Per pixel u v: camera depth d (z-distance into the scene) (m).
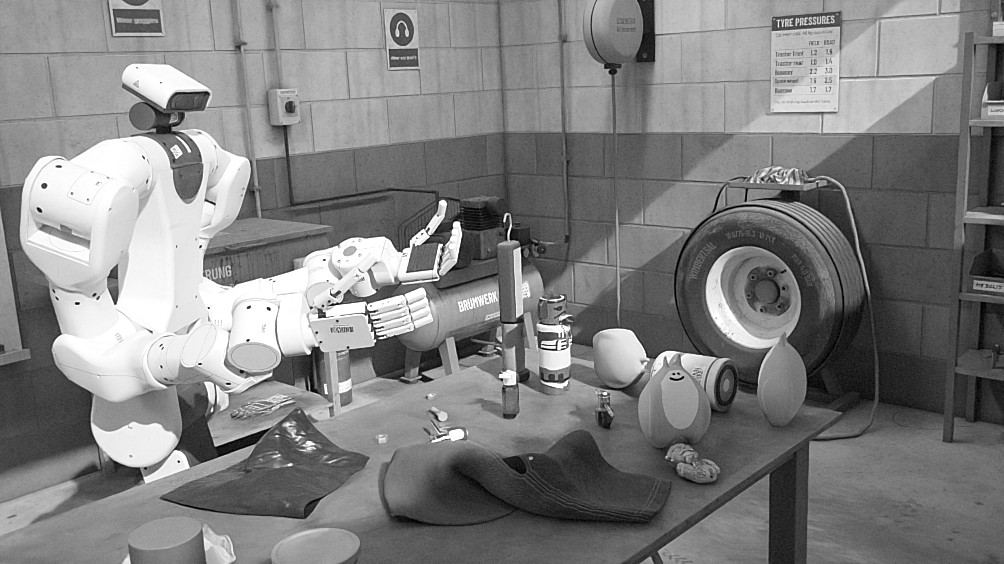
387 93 4.585
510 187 5.264
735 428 1.584
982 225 3.629
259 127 4.086
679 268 4.092
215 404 1.880
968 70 3.316
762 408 1.575
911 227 3.843
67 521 1.355
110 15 3.557
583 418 1.662
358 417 1.720
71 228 1.440
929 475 3.332
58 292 1.510
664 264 4.676
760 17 4.106
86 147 3.551
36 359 3.501
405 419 1.699
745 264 4.032
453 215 4.690
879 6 3.766
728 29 4.219
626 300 4.873
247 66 4.010
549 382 1.787
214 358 1.412
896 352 3.983
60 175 1.432
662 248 4.666
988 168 3.577
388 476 1.394
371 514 1.332
